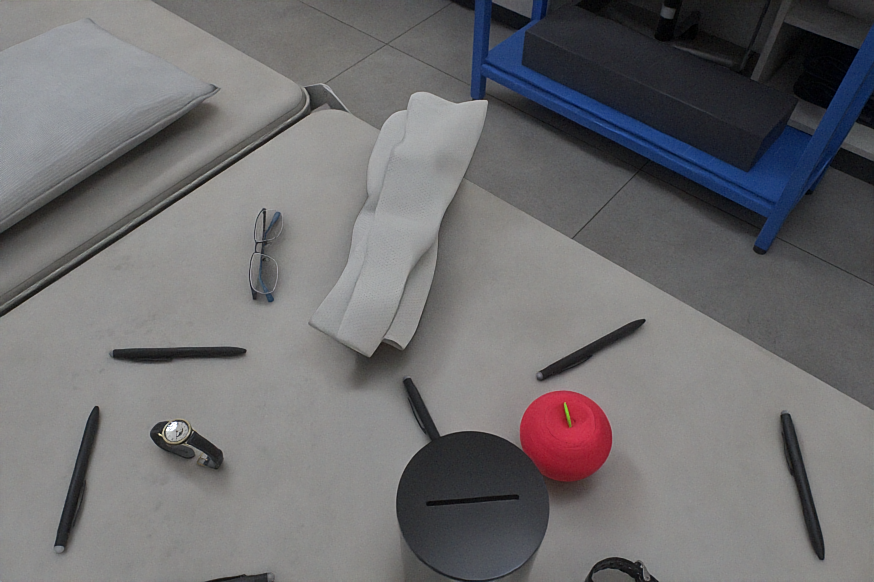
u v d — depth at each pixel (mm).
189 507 616
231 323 740
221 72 1026
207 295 763
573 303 756
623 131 1701
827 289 1564
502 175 1802
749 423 665
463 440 477
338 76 2074
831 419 671
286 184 874
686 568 581
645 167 1818
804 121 1747
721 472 633
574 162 1832
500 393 685
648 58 1691
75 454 648
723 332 740
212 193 872
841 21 1589
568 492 622
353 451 648
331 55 2142
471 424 665
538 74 1823
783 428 655
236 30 2231
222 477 633
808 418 670
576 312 748
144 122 880
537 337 727
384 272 694
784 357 1453
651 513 610
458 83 2049
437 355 713
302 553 590
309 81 2059
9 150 804
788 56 1902
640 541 595
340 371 702
